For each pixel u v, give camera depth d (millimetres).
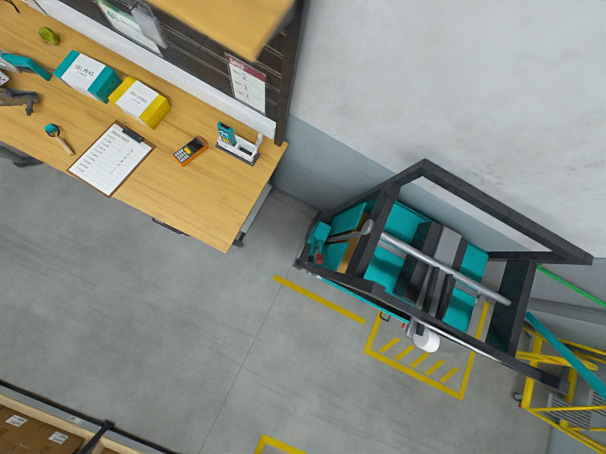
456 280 925
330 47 622
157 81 1121
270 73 753
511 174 729
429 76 571
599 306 1481
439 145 757
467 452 1989
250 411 1757
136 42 945
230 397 1749
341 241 1329
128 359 1676
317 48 643
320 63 682
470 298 1020
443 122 671
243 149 1125
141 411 1641
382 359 1988
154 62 975
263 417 1766
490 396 2104
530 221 752
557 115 519
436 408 2002
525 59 456
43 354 1597
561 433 2091
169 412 1668
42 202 1739
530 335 2222
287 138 1176
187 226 1041
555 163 626
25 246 1677
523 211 858
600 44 392
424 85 598
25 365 1571
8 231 1674
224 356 1786
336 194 1560
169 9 383
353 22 539
